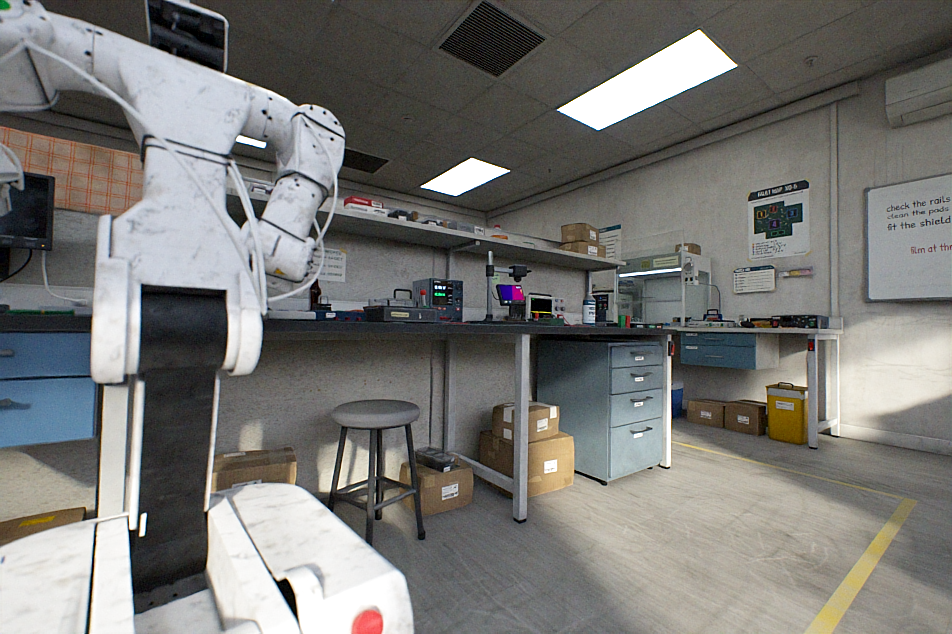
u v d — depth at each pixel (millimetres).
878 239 2810
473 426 2132
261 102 787
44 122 3555
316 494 1657
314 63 2854
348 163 4609
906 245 2700
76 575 588
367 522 1253
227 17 2439
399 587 606
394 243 1876
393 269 1871
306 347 1640
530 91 3146
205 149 711
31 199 1050
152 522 695
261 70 2944
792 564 1307
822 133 3090
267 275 834
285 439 1590
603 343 1945
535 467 1807
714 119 3512
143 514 684
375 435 1300
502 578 1207
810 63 2710
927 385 2617
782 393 2770
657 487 1927
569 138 3910
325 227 822
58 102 3427
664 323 3758
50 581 574
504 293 1776
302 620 518
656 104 3274
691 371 3827
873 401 2818
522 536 1452
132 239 628
